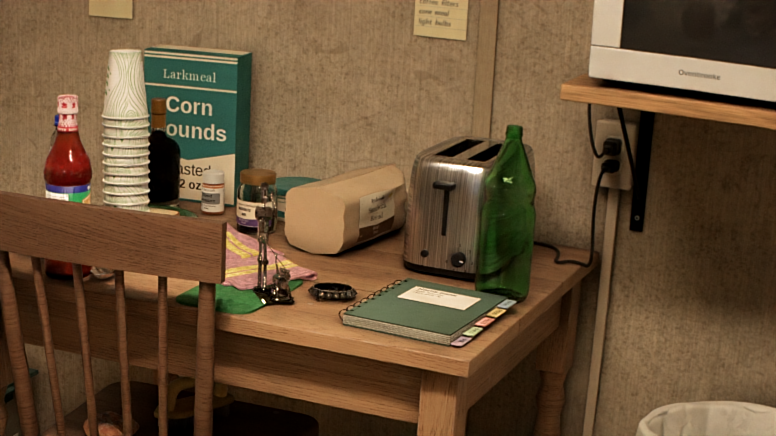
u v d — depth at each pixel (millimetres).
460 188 2527
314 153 3004
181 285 2520
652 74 2258
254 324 2362
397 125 2903
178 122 2993
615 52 2275
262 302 2429
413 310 2360
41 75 3245
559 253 2737
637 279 2772
